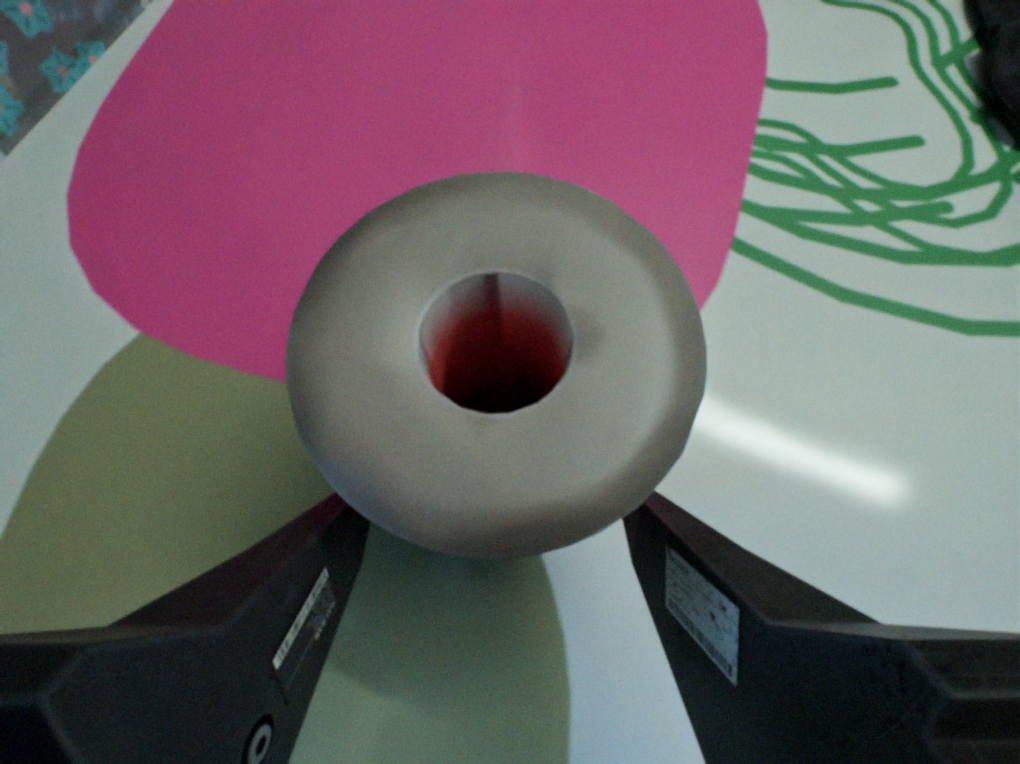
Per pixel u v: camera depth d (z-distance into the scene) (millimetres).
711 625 82
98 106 225
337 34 238
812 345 182
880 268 192
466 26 239
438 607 155
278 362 183
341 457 81
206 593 75
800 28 235
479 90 225
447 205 97
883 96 221
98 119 222
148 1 245
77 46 225
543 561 159
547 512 78
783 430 172
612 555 159
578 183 207
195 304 191
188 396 179
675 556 93
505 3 243
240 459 171
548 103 222
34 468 171
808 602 73
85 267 197
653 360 86
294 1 246
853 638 54
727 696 79
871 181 206
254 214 204
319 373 86
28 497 168
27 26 206
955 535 160
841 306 187
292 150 215
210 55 234
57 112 224
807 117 217
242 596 74
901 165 208
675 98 222
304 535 92
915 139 212
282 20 242
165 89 228
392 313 90
